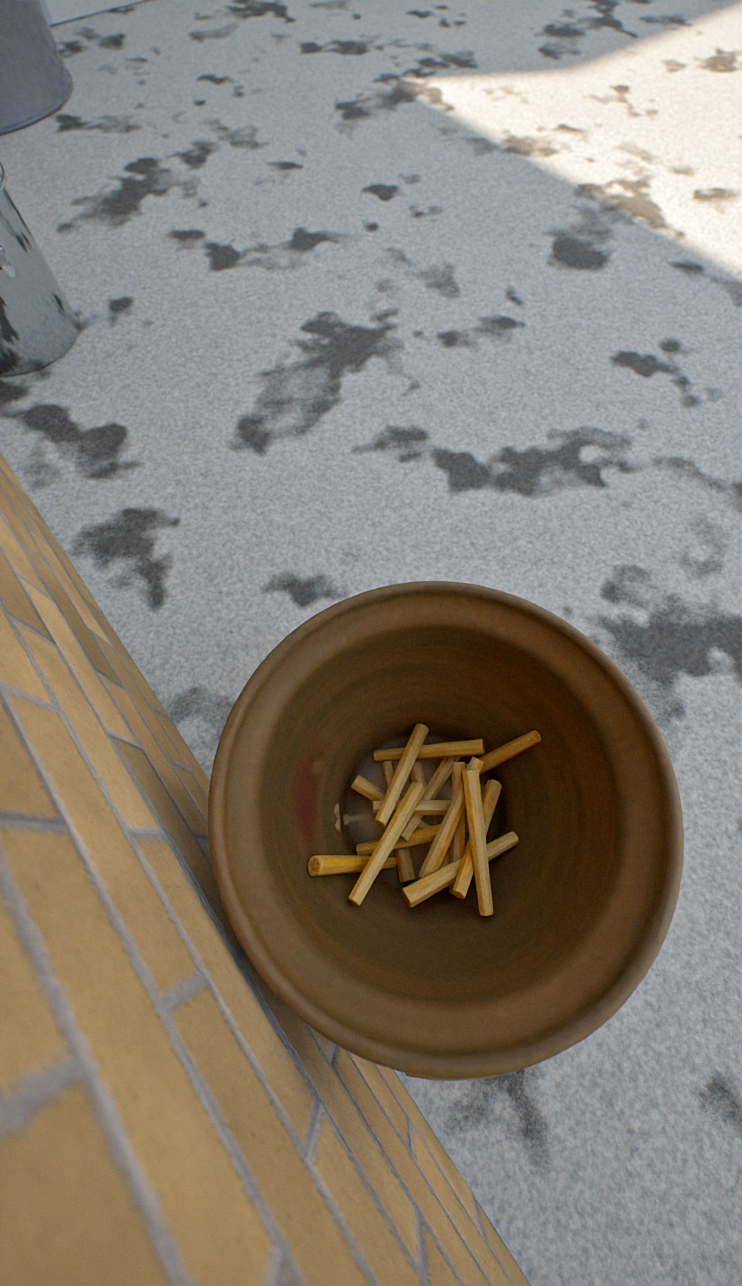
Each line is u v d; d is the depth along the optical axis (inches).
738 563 33.69
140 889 12.21
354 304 45.15
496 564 33.66
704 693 29.89
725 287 46.16
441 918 21.22
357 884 20.45
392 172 54.60
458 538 34.54
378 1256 10.96
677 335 43.37
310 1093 13.24
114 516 35.33
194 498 36.00
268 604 32.40
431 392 40.48
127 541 34.45
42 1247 5.20
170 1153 7.58
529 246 48.86
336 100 61.65
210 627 31.72
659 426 38.91
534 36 69.61
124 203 52.06
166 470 37.08
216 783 16.18
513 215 51.11
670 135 57.99
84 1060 7.28
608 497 36.02
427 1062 13.22
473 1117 21.85
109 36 69.66
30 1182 5.51
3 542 21.75
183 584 33.03
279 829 19.36
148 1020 9.19
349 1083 16.30
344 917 19.59
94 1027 7.88
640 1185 20.94
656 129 58.58
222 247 48.81
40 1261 5.10
